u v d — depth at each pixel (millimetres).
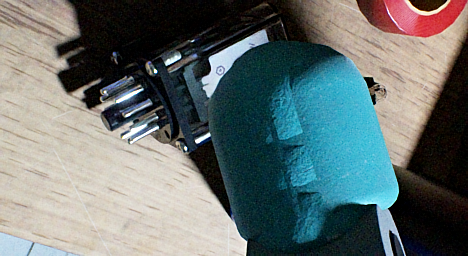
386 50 327
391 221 105
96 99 257
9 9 234
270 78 97
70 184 259
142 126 236
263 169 97
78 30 248
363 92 102
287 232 95
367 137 99
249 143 98
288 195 95
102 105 259
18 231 253
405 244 276
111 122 237
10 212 250
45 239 259
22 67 241
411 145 350
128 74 246
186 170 284
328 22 306
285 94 96
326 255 94
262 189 97
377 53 325
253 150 97
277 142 96
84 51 251
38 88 245
